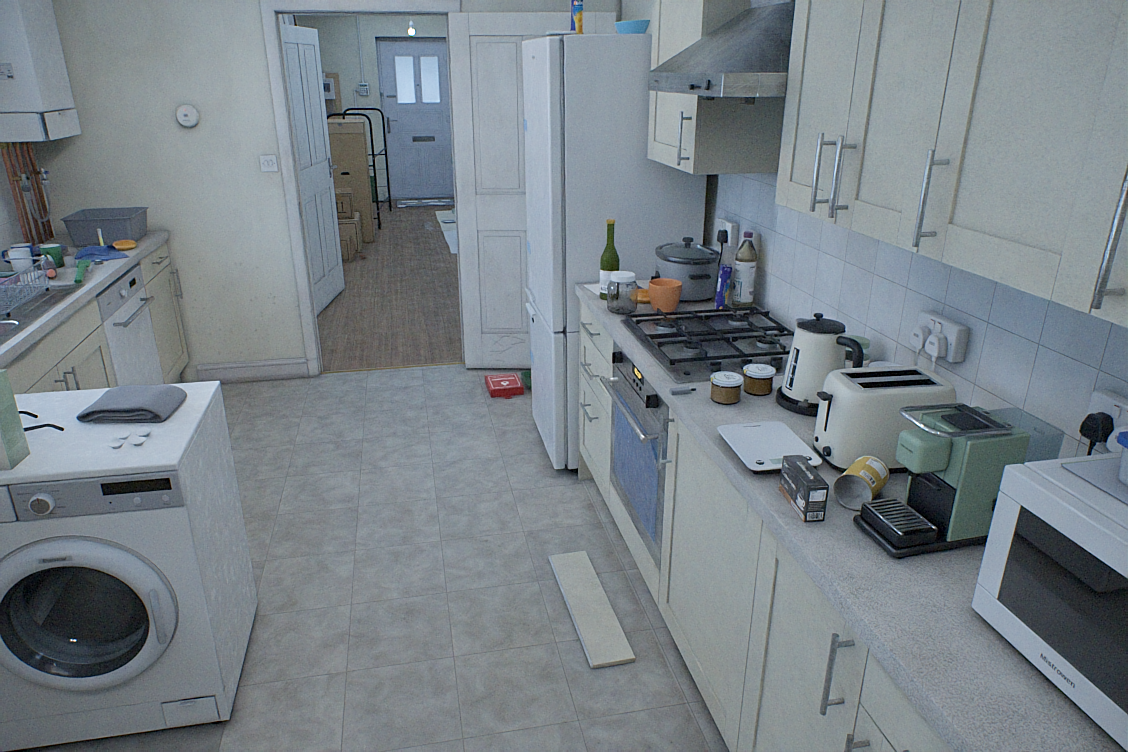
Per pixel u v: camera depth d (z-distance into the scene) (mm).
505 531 3122
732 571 1844
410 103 10616
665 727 2195
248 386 4546
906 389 1640
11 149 3796
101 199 4124
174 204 4203
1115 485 1088
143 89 3977
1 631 1920
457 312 5902
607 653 2449
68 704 2075
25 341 2572
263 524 3175
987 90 1284
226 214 4272
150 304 3915
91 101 3951
